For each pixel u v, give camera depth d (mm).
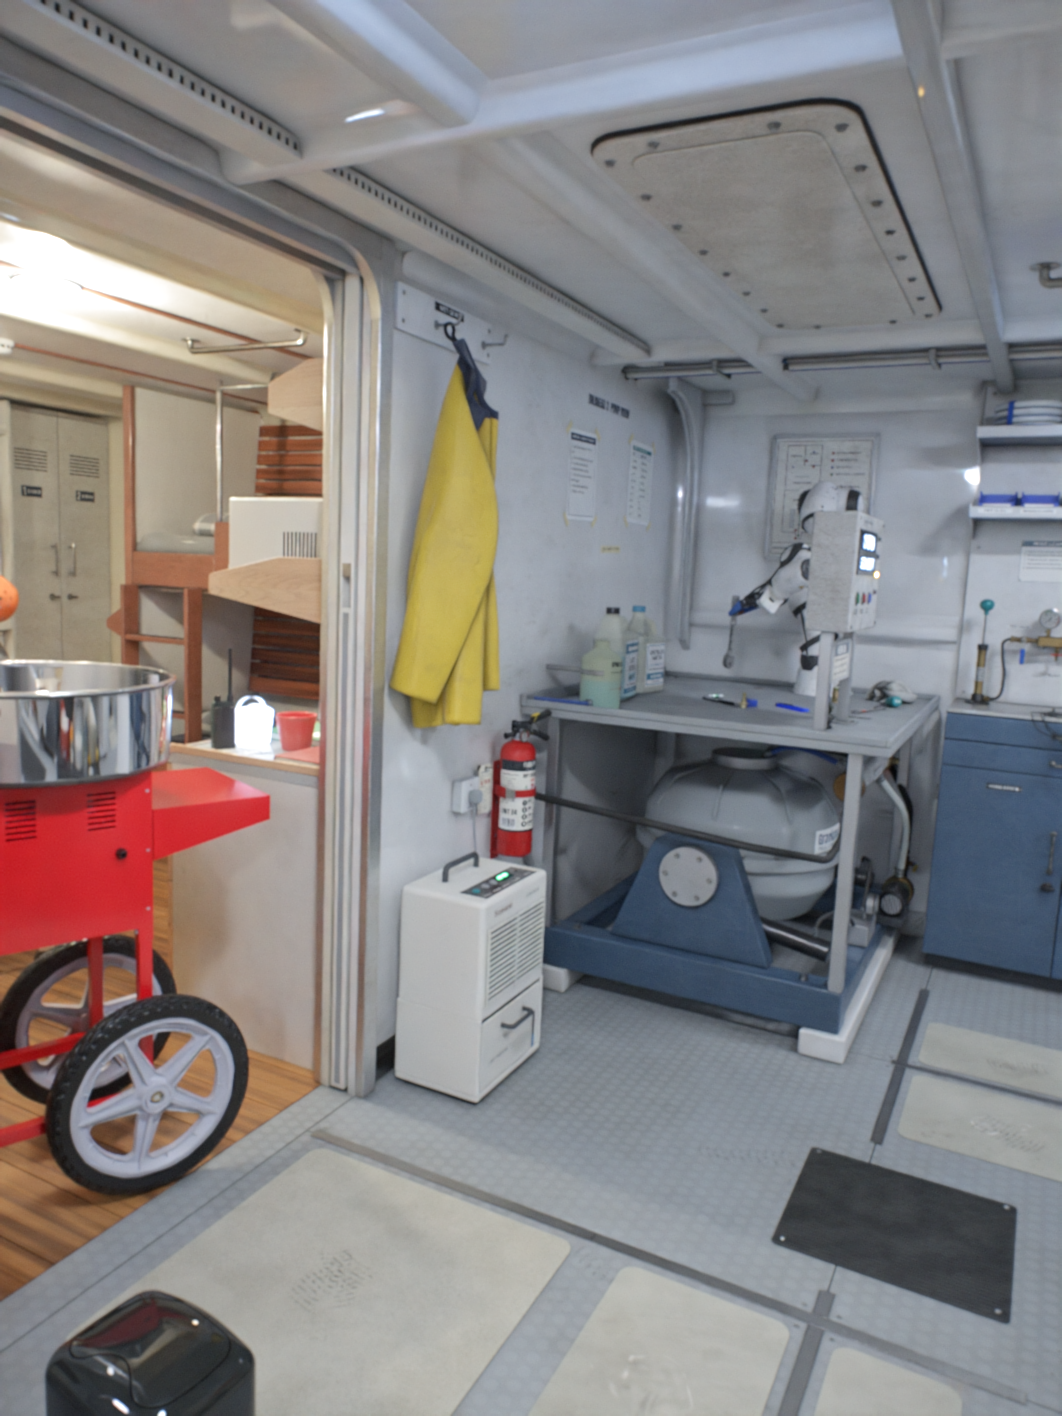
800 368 3132
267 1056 2571
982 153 1592
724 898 2828
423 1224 1944
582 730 3379
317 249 1986
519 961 2491
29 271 2501
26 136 1502
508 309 2639
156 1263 1808
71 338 3320
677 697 3298
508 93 1446
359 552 2232
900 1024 2917
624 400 3408
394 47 1300
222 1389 1255
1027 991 3196
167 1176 2018
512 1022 2495
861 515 2491
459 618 2306
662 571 3905
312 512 2381
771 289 2324
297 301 2701
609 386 3288
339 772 2318
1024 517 3145
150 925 1981
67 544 5140
